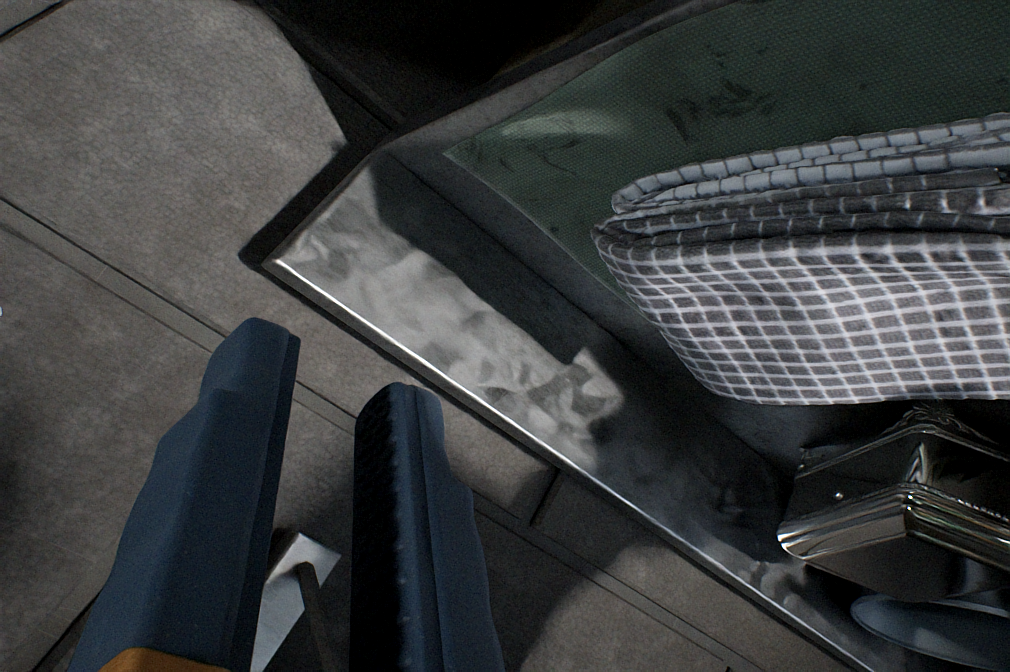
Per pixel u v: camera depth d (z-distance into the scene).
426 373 0.457
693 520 0.559
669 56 0.347
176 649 0.094
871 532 0.467
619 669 0.522
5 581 0.329
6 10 0.383
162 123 0.413
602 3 0.518
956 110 0.325
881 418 0.528
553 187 0.443
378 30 0.515
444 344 0.460
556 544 0.520
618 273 0.385
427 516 0.146
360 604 0.136
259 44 0.459
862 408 0.525
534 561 0.498
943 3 0.290
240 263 0.422
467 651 0.121
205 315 0.404
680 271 0.357
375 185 0.455
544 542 0.514
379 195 0.455
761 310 0.373
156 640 0.093
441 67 0.542
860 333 0.365
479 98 0.412
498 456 0.499
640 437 0.544
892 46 0.311
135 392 0.376
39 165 0.372
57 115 0.381
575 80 0.375
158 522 0.116
